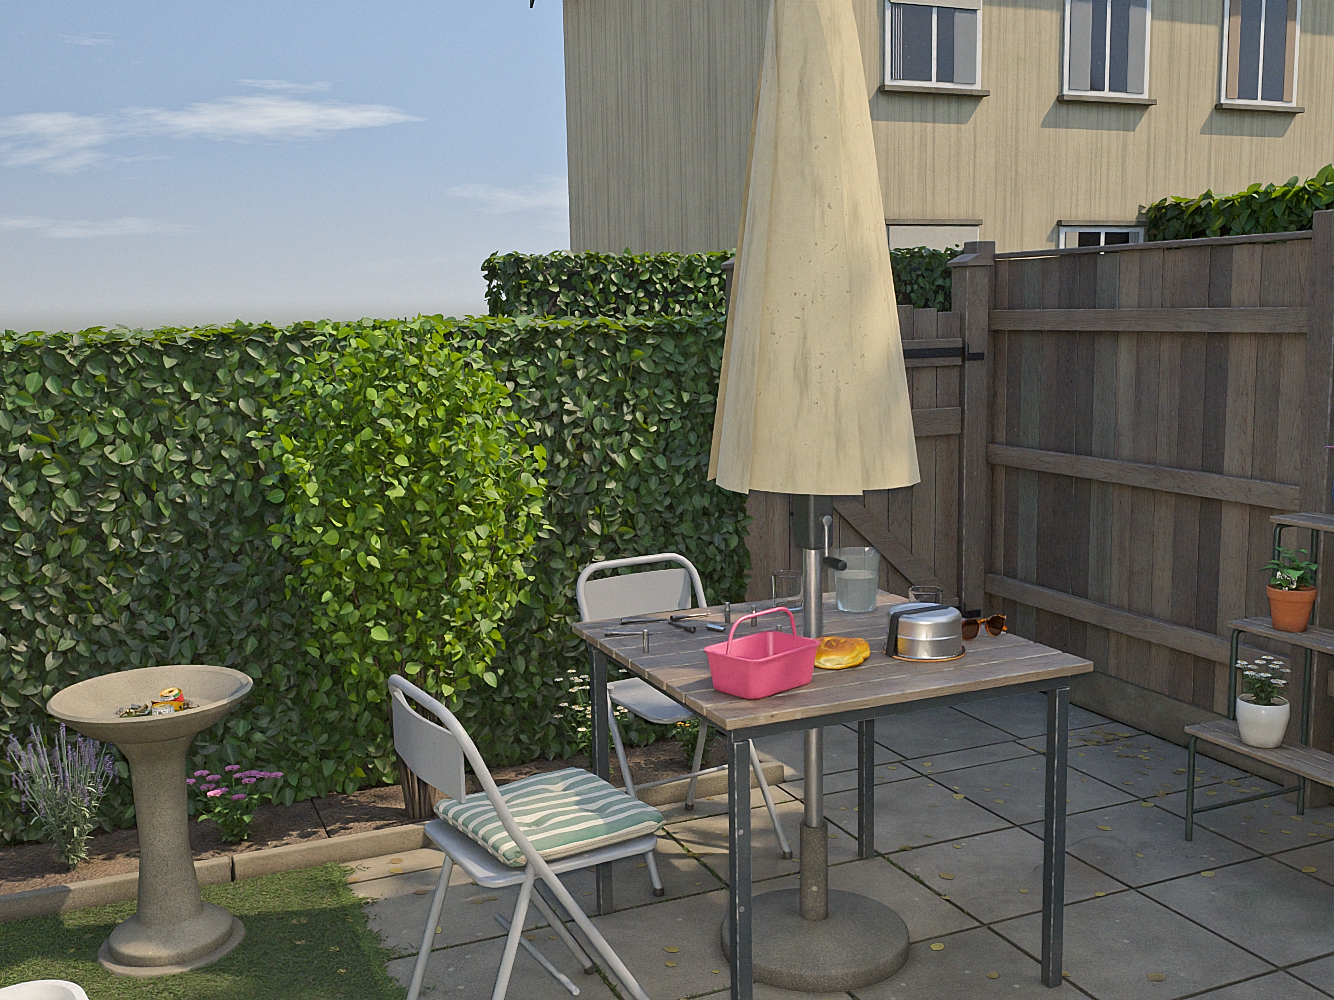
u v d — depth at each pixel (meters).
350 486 3.502
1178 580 4.384
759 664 2.531
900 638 2.828
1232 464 4.137
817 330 2.716
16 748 3.694
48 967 3.076
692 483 4.444
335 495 3.568
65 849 3.538
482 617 4.182
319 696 4.020
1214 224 14.330
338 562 3.539
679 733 4.205
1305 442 3.773
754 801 4.018
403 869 3.580
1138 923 3.182
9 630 3.669
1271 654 4.010
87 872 3.557
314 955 3.104
